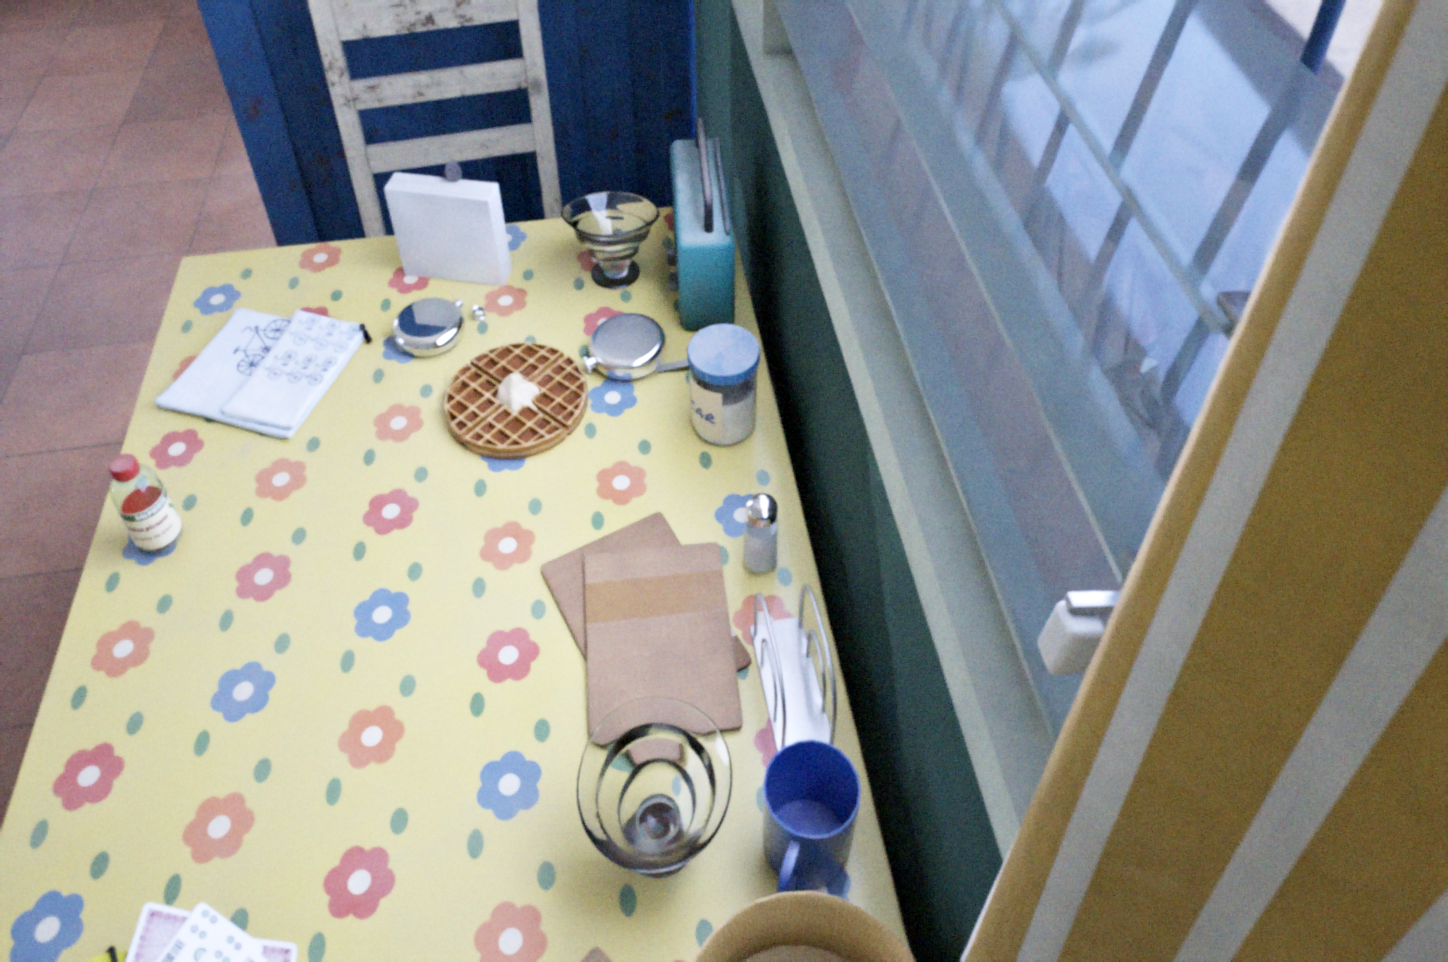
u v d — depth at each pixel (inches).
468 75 74.82
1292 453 9.46
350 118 74.59
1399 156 7.73
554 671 41.87
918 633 34.47
